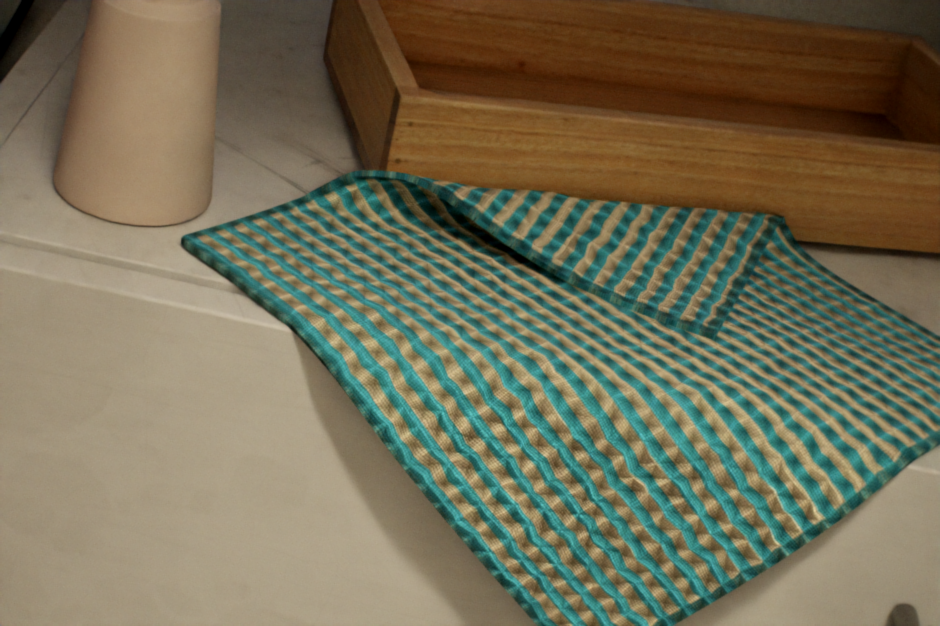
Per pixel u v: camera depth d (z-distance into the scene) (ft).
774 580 2.245
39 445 2.229
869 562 2.221
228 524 2.266
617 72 2.889
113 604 2.341
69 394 2.189
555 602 2.212
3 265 2.113
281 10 2.991
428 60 2.808
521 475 2.144
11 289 2.124
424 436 2.126
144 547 2.293
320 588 2.303
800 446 2.135
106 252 2.173
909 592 2.238
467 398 2.121
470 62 2.825
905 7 3.471
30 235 2.170
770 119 2.910
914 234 2.615
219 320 2.124
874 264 2.611
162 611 2.341
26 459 2.241
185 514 2.263
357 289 2.194
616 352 2.194
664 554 2.176
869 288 2.537
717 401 2.148
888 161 2.536
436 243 2.345
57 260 2.146
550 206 2.380
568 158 2.420
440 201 2.398
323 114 2.661
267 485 2.232
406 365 2.117
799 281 2.487
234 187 2.394
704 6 3.481
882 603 2.249
